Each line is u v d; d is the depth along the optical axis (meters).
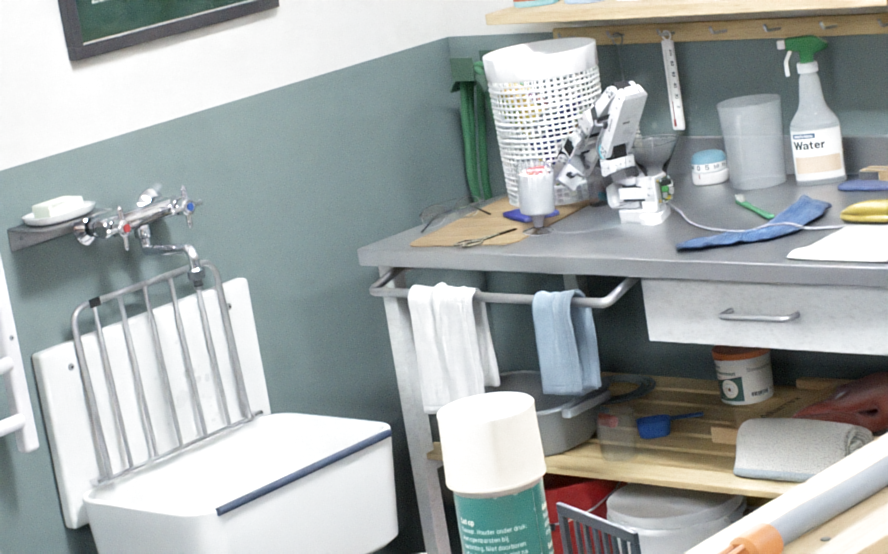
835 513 1.808
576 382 4.049
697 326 3.969
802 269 3.761
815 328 3.812
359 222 4.771
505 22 4.589
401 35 4.842
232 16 4.472
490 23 4.614
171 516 4.038
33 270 4.182
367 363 4.800
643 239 4.110
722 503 4.224
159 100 4.380
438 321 4.222
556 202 4.497
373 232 4.801
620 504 4.309
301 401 4.669
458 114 4.974
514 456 1.512
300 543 4.175
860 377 4.487
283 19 4.601
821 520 1.794
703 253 3.939
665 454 4.256
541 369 4.089
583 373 4.083
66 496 4.221
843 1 4.079
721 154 4.465
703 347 4.716
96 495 4.246
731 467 4.128
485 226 4.408
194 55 4.438
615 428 4.472
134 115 4.338
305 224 4.661
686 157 4.598
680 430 4.380
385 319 4.834
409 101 4.865
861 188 4.207
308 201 4.665
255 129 4.557
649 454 4.270
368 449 4.280
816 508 1.792
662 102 4.621
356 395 4.780
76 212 4.120
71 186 4.237
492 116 4.811
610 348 4.877
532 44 4.624
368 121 4.780
